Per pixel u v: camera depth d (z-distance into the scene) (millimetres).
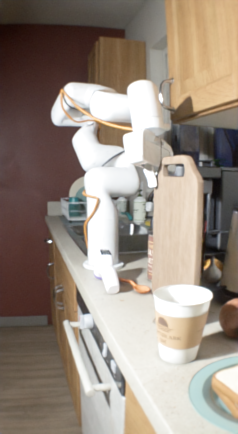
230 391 357
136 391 462
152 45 2049
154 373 473
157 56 2116
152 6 1988
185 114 955
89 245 1081
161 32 1891
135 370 484
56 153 2592
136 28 2327
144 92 800
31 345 2328
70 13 2284
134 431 540
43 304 2684
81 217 2178
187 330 481
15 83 2466
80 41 2537
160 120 800
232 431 303
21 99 2490
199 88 865
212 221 1115
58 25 2483
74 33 2519
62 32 2497
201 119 975
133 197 2564
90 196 1038
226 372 400
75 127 2604
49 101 2539
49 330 2598
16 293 2628
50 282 2481
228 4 672
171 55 1014
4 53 2418
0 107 2461
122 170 1074
